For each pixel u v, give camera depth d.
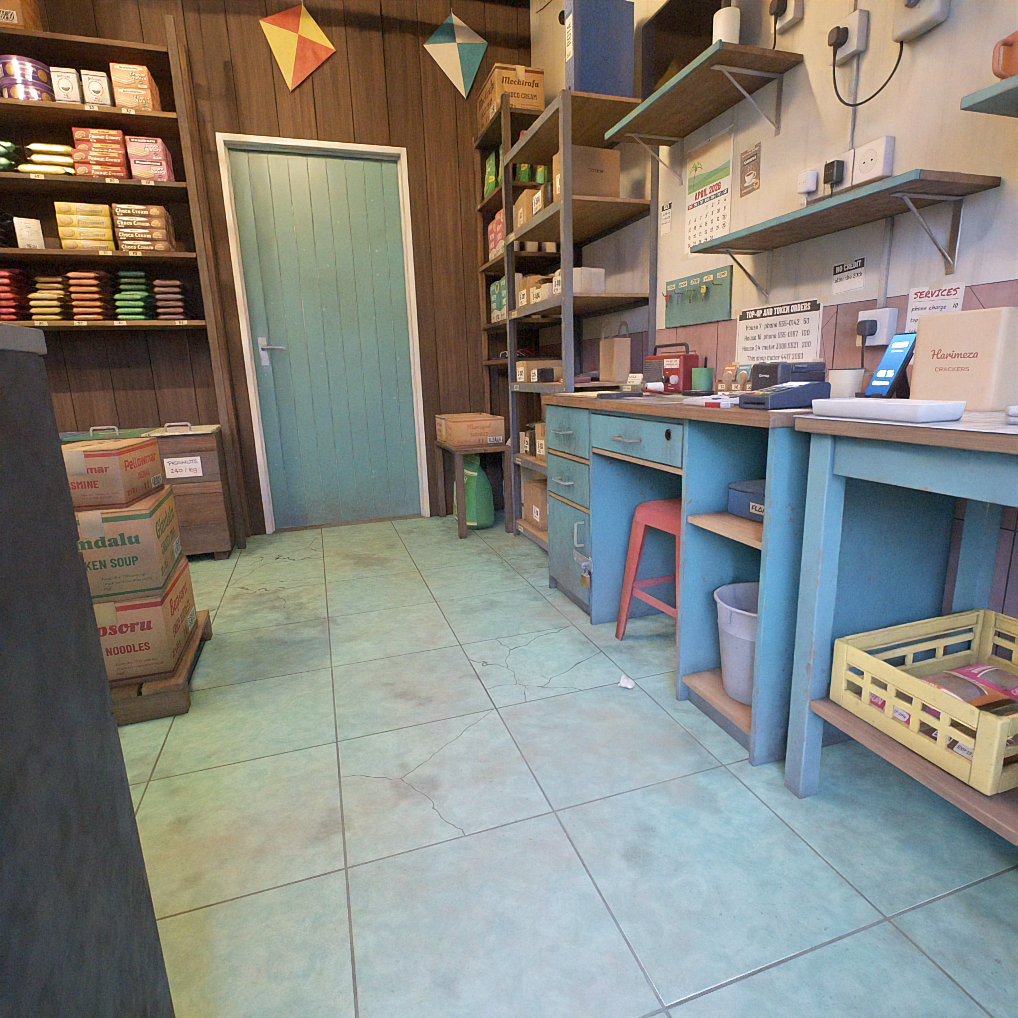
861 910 0.951
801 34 1.605
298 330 3.301
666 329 2.344
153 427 3.108
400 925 0.951
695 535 1.468
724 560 1.511
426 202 3.306
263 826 1.171
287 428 3.384
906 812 1.153
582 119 2.335
